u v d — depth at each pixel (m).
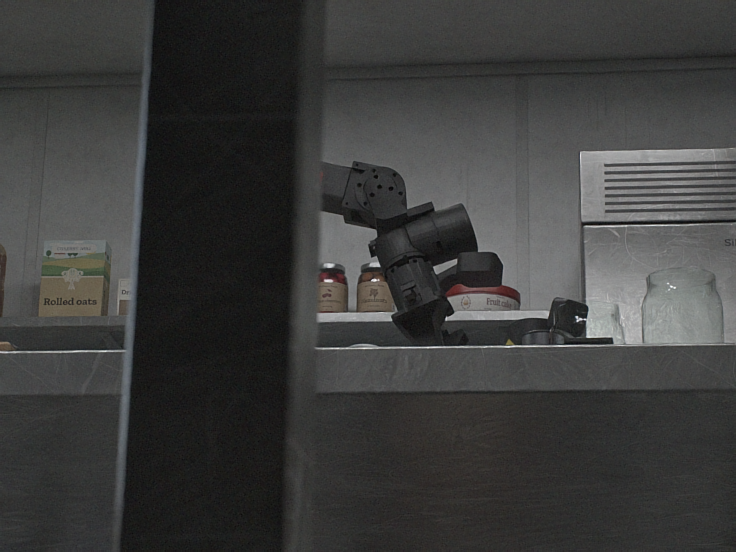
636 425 1.525
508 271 4.503
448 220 2.171
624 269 3.740
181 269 0.327
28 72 4.784
